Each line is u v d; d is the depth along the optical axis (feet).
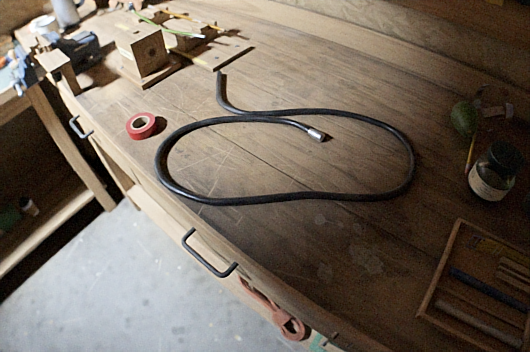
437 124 1.968
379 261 1.293
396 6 2.242
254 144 1.794
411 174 1.603
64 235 4.138
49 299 3.347
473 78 2.130
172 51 2.536
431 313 1.098
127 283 3.739
